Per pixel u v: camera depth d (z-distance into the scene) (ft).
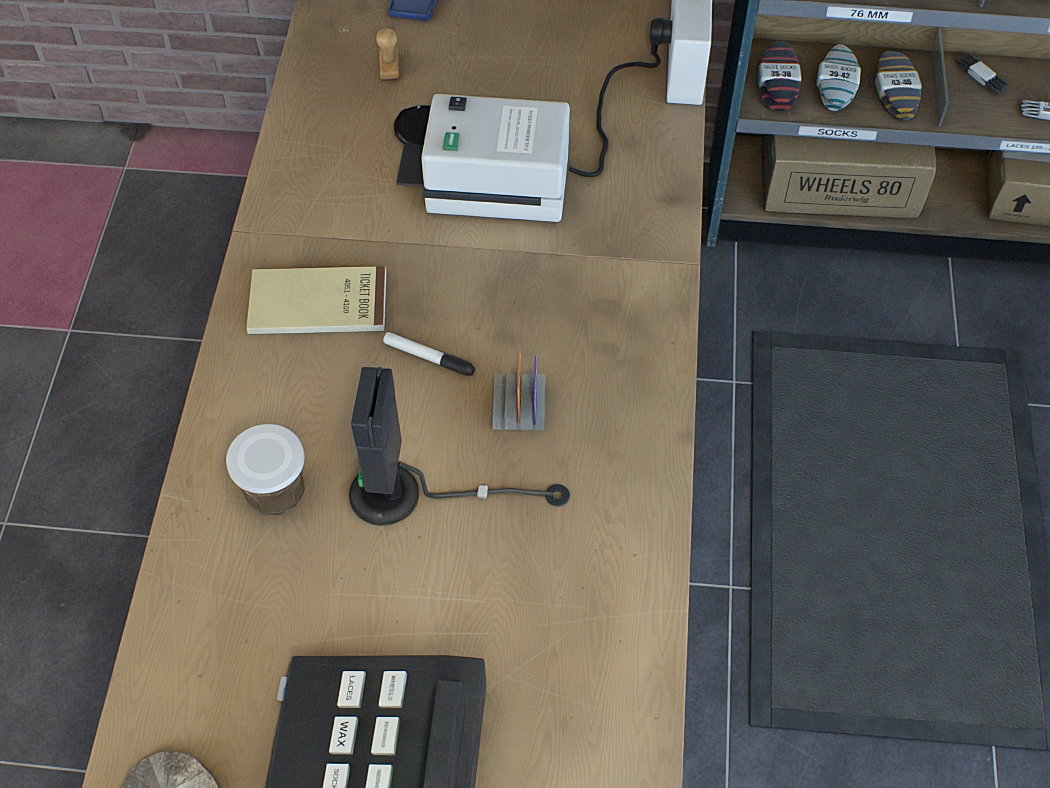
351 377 6.091
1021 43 9.575
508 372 6.103
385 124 6.934
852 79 9.383
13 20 10.399
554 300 6.321
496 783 5.091
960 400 9.709
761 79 9.409
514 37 7.279
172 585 5.538
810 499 9.277
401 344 6.128
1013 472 9.385
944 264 10.407
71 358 9.956
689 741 8.378
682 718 5.227
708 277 10.344
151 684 5.306
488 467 5.837
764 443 9.525
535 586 5.533
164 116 11.146
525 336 6.210
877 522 9.179
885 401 9.707
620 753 5.153
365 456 5.235
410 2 7.376
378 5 7.422
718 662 8.659
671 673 5.327
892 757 8.315
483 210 6.526
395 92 7.058
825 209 10.111
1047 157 9.895
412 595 5.512
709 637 8.752
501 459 5.858
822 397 9.728
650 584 5.536
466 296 6.335
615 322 6.251
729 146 9.564
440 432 5.933
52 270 10.404
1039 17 8.368
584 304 6.308
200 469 5.835
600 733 5.196
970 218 10.139
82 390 9.803
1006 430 9.571
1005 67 9.616
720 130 9.985
